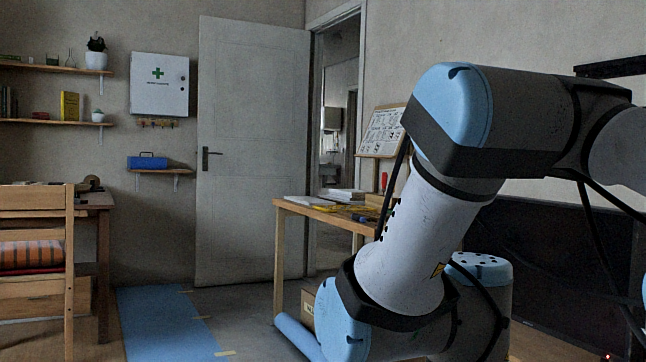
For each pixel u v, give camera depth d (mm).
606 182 394
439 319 512
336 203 2961
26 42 3564
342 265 492
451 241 431
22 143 3595
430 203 412
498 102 352
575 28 1931
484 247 1972
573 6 1940
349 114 8326
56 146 3681
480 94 347
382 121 3076
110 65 3789
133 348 2742
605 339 1508
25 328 2961
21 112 3580
